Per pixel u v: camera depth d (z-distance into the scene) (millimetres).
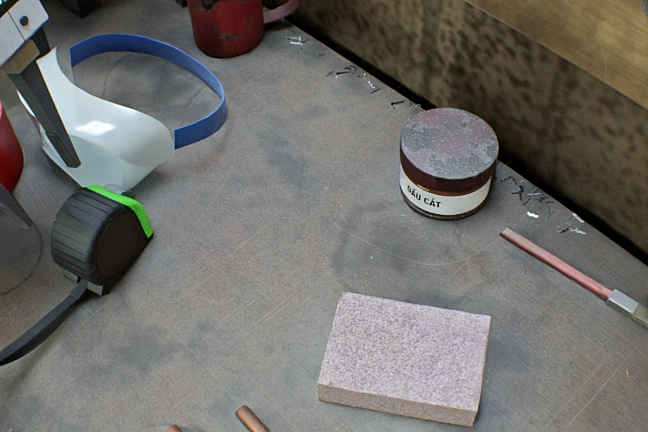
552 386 487
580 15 444
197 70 677
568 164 582
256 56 700
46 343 521
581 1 437
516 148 620
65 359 513
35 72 465
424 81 663
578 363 496
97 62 706
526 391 486
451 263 552
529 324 517
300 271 552
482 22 564
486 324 491
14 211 464
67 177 617
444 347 482
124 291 546
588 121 538
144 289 547
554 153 587
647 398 477
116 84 685
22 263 564
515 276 542
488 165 540
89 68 702
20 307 540
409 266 551
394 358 479
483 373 496
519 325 517
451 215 568
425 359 477
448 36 603
